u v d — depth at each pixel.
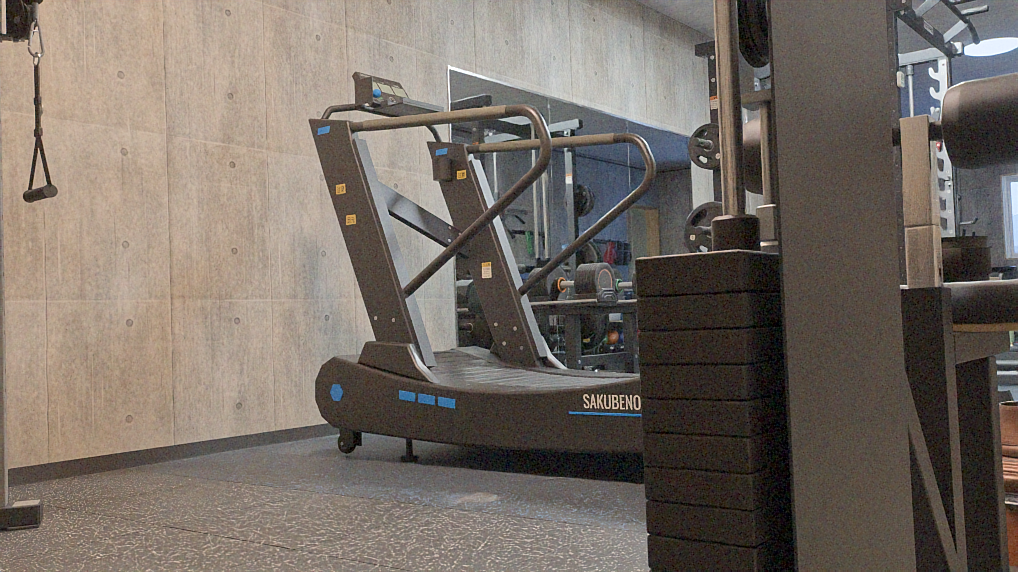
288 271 4.028
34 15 2.379
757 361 0.669
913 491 1.070
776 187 0.662
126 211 3.455
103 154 3.397
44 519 2.498
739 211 0.743
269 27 4.019
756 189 1.316
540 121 2.946
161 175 3.576
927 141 1.183
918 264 1.188
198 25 3.742
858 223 0.796
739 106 0.748
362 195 3.425
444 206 4.851
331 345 4.197
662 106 6.796
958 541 1.162
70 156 3.301
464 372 3.495
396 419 3.228
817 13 0.742
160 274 3.550
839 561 0.715
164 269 3.564
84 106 3.352
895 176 4.768
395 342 3.288
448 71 4.922
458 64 5.001
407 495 2.629
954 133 1.133
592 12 6.102
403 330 3.292
